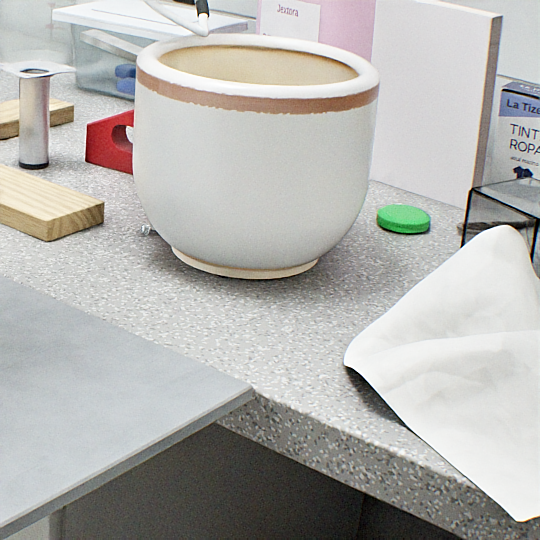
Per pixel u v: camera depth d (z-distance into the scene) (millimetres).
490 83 1045
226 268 918
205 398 726
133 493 1111
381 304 882
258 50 997
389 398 716
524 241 805
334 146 852
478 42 1026
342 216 886
